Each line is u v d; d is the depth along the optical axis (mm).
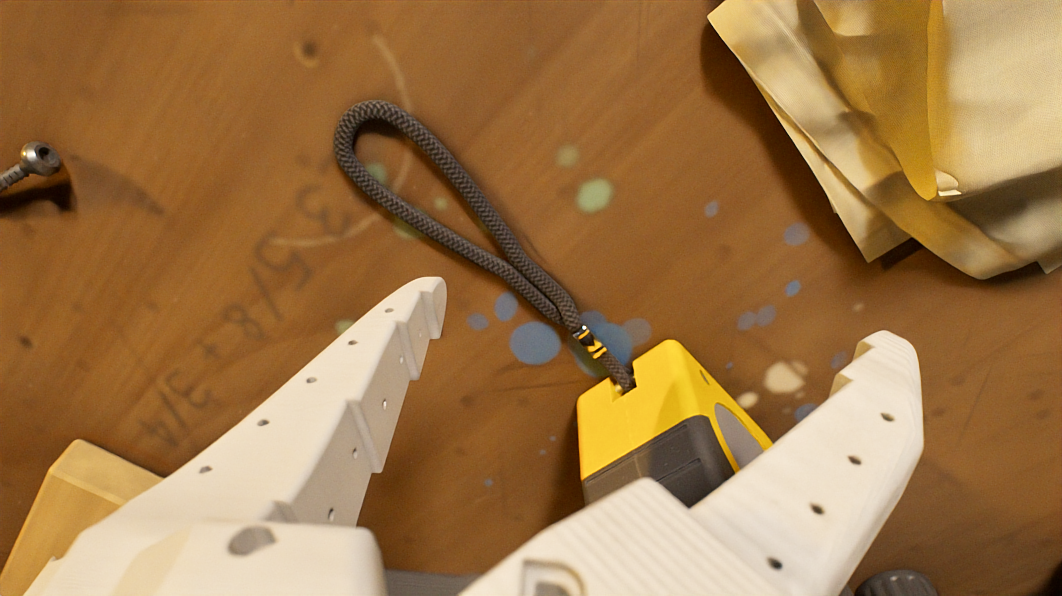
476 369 187
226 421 203
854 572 226
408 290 118
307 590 54
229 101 149
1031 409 184
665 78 141
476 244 165
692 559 56
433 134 151
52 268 176
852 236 155
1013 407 184
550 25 137
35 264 176
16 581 228
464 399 193
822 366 180
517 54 140
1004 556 218
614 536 57
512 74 143
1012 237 148
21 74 148
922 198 148
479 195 156
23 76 148
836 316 171
